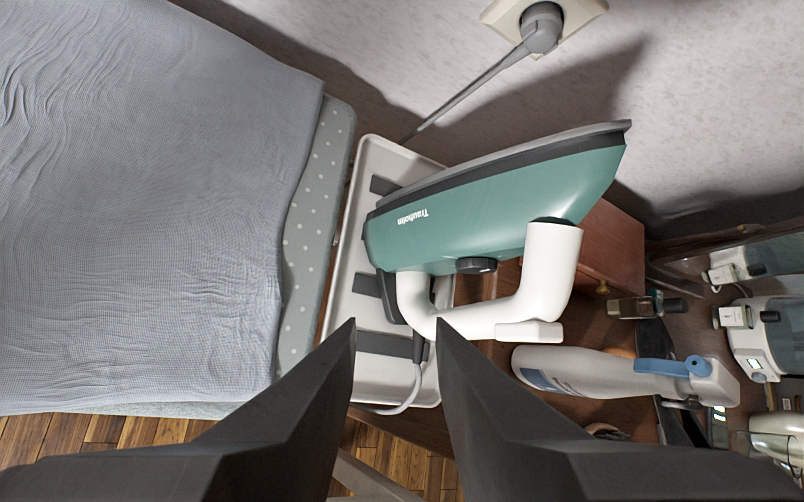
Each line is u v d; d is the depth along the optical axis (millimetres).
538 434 69
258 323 357
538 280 275
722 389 342
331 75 502
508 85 476
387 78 493
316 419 83
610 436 557
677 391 383
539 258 276
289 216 392
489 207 307
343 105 451
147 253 323
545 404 78
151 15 353
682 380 382
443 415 576
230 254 356
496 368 92
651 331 682
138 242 321
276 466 64
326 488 94
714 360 342
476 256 341
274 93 406
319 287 397
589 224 545
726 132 504
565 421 73
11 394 265
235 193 368
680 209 718
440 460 1437
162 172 339
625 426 636
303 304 384
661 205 713
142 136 336
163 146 343
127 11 342
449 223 336
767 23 357
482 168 316
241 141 380
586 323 630
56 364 281
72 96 315
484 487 80
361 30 427
